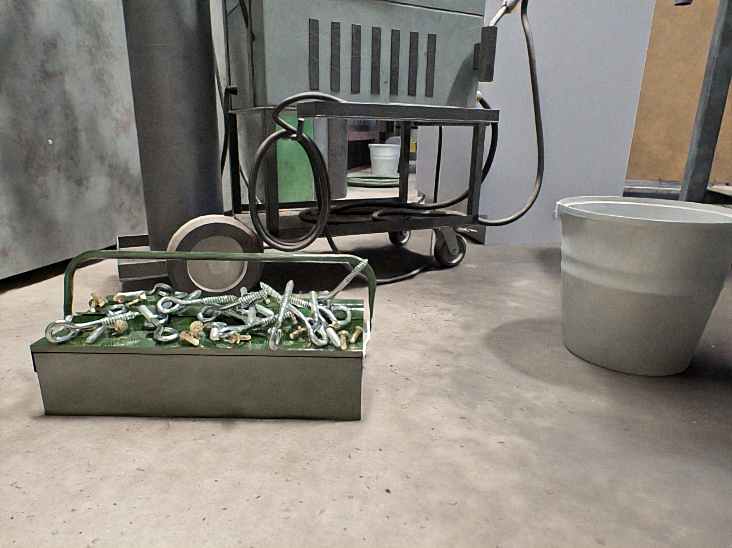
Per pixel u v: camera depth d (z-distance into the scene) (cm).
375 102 113.4
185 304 71.1
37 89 113.8
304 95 91.1
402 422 65.5
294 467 56.4
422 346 88.7
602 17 154.4
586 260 78.8
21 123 110.6
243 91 118.5
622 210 94.9
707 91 127.9
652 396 73.2
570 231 81.6
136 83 103.1
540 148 145.0
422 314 104.2
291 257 72.1
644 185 385.3
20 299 108.1
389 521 48.9
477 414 67.7
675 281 72.3
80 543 45.5
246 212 142.5
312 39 103.0
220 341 64.5
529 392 73.6
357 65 108.9
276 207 107.4
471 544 46.3
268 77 101.3
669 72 225.4
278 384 64.0
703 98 129.6
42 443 59.7
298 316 66.4
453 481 54.6
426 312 105.4
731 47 123.9
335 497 51.9
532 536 47.4
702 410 69.7
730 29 122.9
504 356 85.3
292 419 65.6
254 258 72.0
